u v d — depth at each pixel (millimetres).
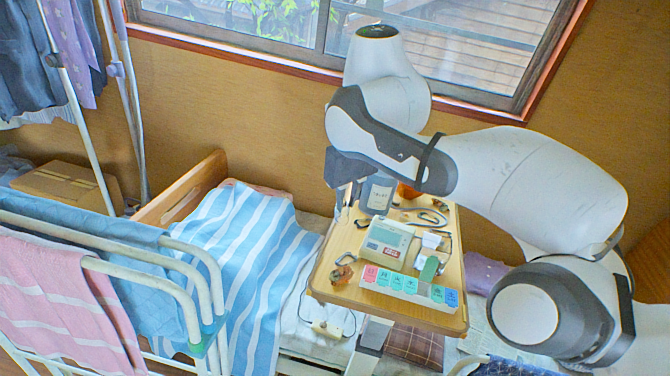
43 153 1977
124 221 572
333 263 877
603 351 353
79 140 1858
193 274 539
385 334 847
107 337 627
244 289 1119
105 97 1653
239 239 1241
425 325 776
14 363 1353
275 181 1747
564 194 355
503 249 1706
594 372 380
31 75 1314
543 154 373
